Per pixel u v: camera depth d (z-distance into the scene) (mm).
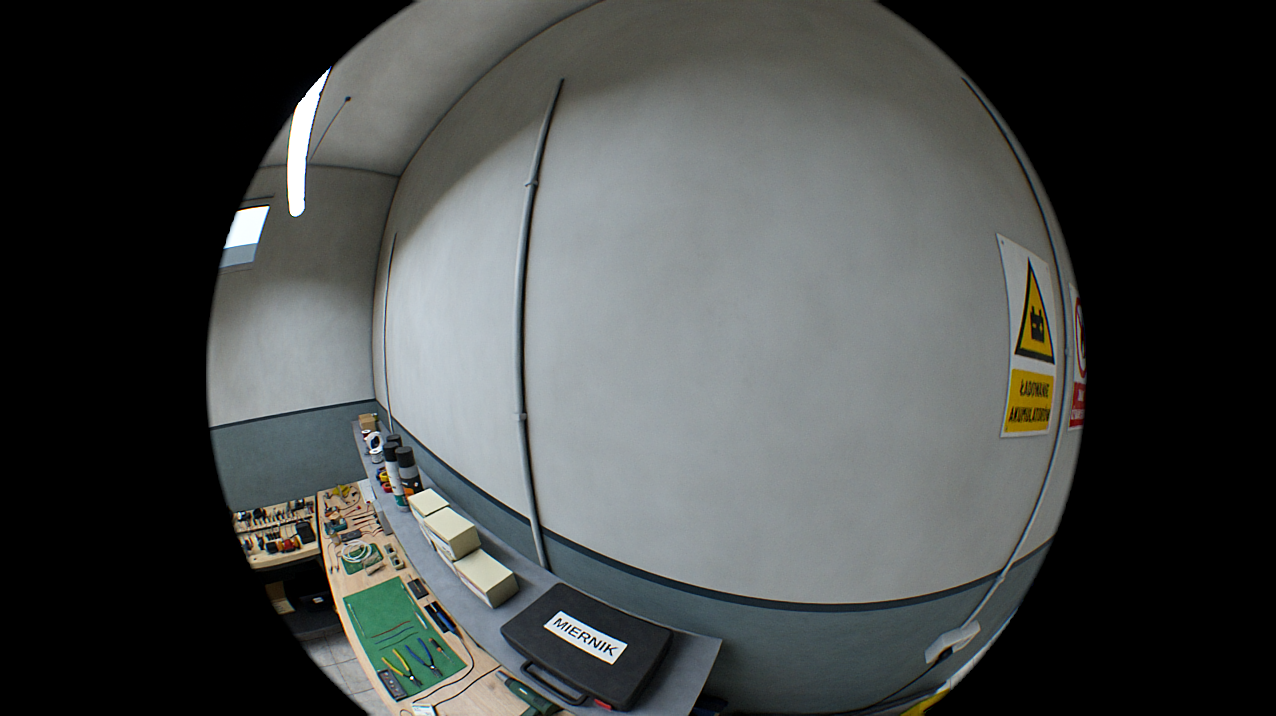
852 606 229
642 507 375
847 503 247
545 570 486
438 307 631
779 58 188
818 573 261
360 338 1264
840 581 245
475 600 345
